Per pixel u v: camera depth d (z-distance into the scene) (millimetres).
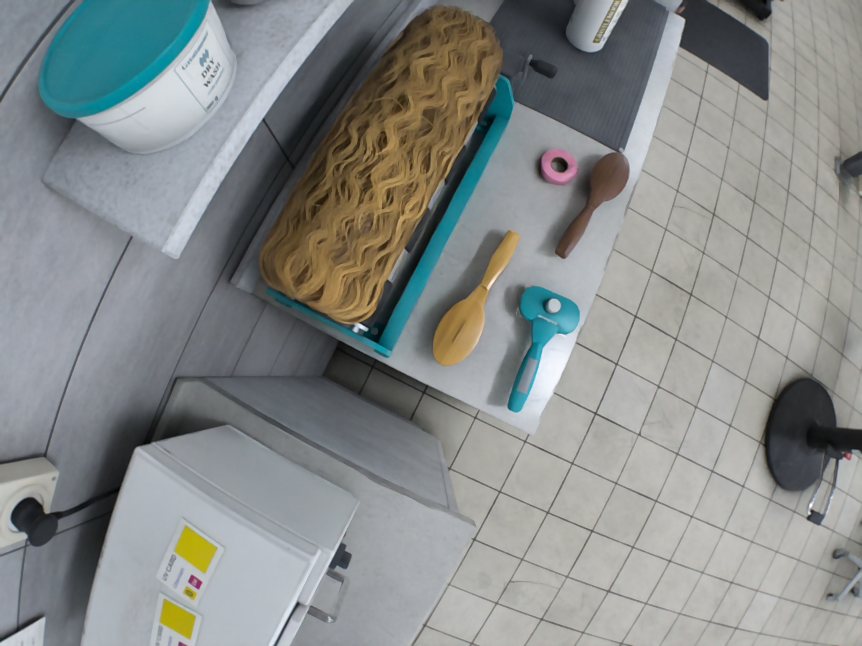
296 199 429
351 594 562
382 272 449
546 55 692
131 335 420
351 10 503
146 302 424
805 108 1641
